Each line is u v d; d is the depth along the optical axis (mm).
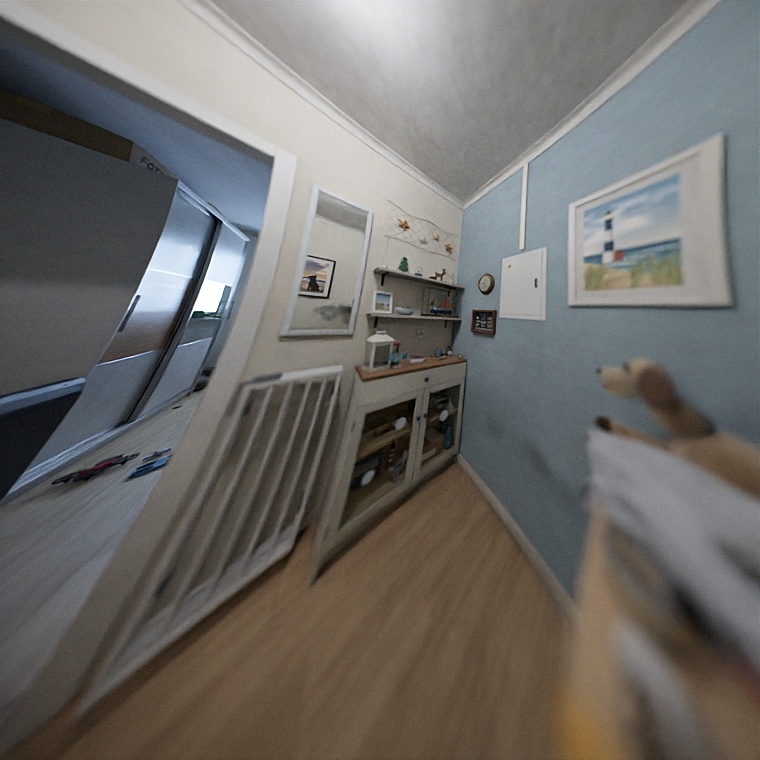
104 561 1032
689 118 737
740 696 272
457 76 937
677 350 646
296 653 740
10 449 1181
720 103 696
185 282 1875
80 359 1353
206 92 892
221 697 709
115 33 810
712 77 725
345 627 766
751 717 265
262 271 909
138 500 1256
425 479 1219
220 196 2275
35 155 1348
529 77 923
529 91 968
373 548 929
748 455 433
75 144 1401
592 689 248
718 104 698
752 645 275
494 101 1012
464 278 1692
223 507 785
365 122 1188
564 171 1068
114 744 696
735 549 351
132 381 1726
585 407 812
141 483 1353
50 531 1189
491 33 819
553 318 977
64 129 1429
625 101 903
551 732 661
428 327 1532
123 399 1723
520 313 1136
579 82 938
